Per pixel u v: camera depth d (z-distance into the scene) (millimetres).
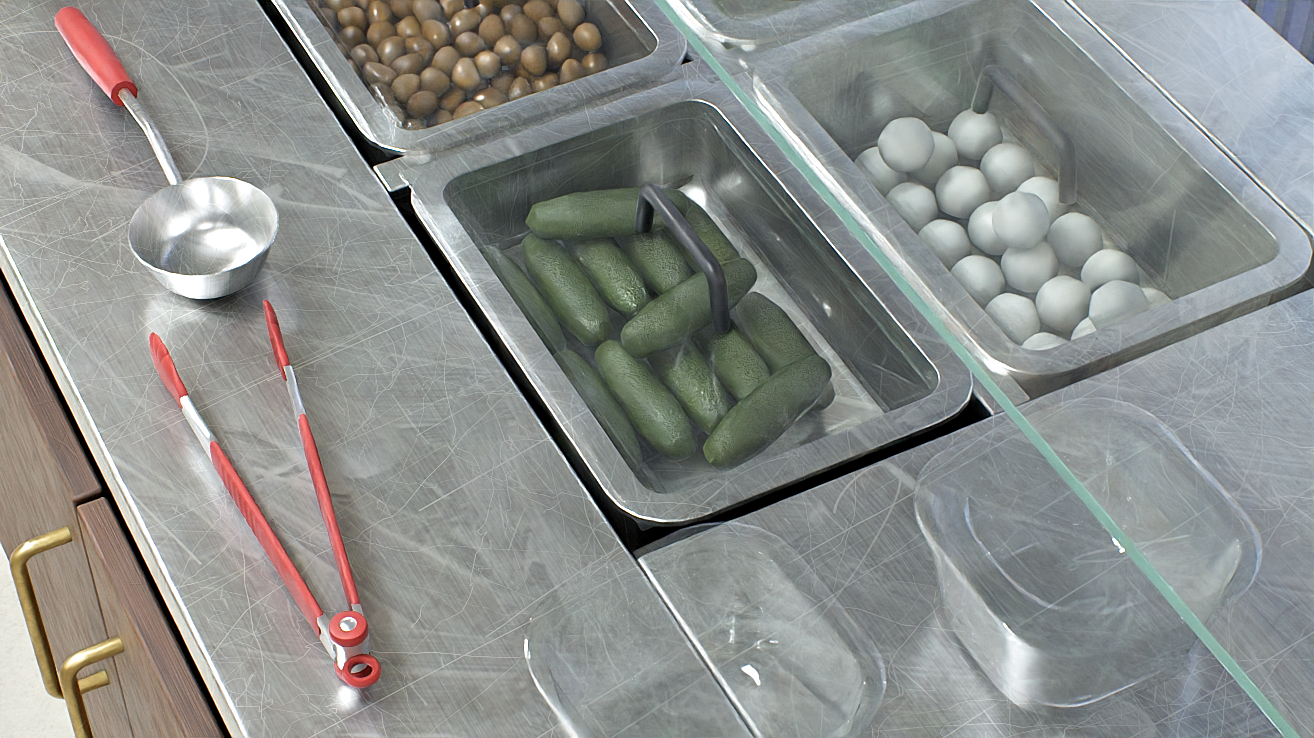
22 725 2068
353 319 1176
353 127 1343
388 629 1045
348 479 1104
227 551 1075
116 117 1281
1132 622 1047
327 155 1259
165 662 1316
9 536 1945
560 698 1019
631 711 1015
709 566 1069
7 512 1877
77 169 1252
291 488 1101
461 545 1077
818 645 1038
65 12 1315
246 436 1123
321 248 1211
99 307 1182
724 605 1054
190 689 1303
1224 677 1026
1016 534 1081
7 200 1236
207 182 1199
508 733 1007
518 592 1059
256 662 1033
